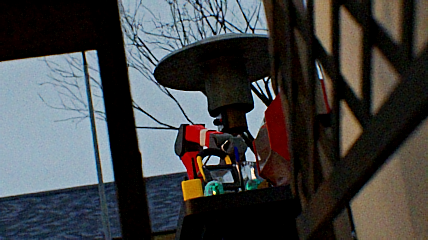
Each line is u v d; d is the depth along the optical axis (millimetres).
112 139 1333
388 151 905
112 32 1382
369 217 1531
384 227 1487
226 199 2611
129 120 1343
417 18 1163
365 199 1540
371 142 937
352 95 1021
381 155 916
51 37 1534
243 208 2628
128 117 1345
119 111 1346
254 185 2762
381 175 1464
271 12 1367
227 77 5430
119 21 1388
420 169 1216
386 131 883
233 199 2613
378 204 1500
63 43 1565
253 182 2768
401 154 1316
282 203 2649
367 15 905
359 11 952
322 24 1648
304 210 1305
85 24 1507
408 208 1326
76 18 1481
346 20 1541
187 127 3486
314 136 1208
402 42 814
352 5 974
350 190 1049
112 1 1397
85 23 1504
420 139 1198
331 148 1118
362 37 931
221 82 5424
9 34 1497
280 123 2836
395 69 864
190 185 2889
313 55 1157
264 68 5792
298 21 1231
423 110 789
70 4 1430
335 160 1106
